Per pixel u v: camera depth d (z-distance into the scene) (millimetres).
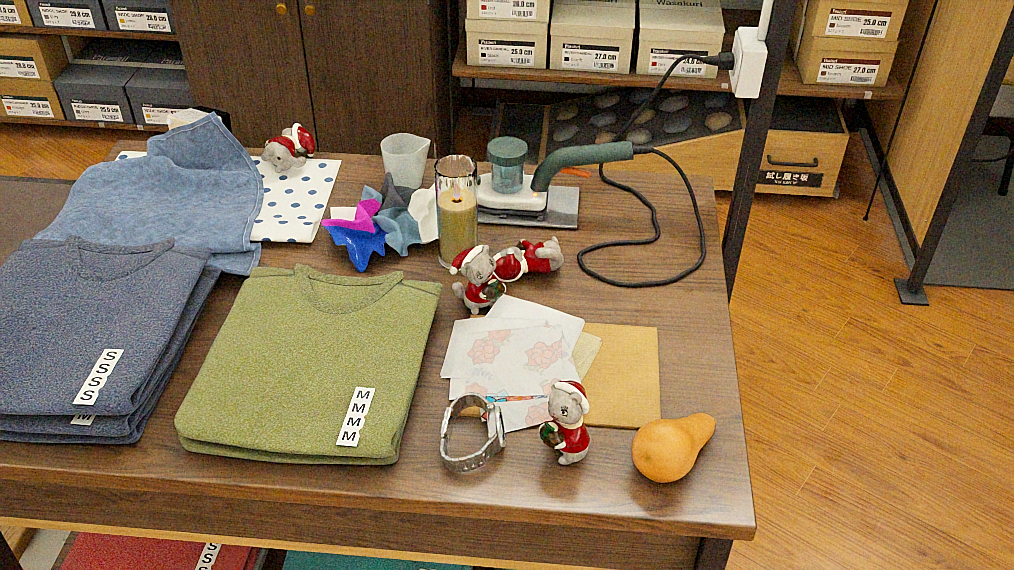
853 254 2598
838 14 2369
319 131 2698
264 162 1465
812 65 2464
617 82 2513
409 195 1366
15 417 1026
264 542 1126
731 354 1161
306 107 2649
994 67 2039
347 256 1296
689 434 990
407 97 2599
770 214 2733
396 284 1207
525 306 1193
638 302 1232
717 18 2488
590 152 1305
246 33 2515
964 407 2176
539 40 2491
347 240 1287
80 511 1118
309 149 1467
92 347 1080
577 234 1340
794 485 2001
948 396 2201
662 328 1195
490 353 1130
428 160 1478
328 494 1000
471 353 1134
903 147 2585
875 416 2151
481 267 1153
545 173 1331
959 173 2215
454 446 1046
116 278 1177
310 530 1100
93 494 1092
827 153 2632
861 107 2981
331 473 1016
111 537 1326
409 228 1325
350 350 1113
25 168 2862
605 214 1377
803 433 2110
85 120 2927
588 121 2896
